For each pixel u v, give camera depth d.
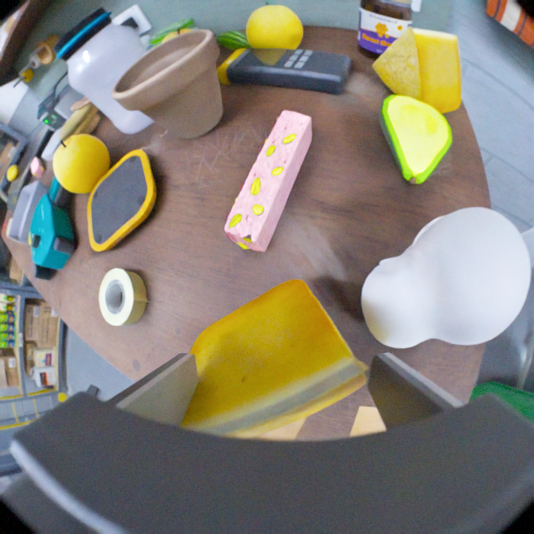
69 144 0.167
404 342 0.099
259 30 0.176
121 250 0.203
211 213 0.187
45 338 1.082
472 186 0.143
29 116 0.492
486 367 0.723
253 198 0.146
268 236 0.161
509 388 0.485
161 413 0.057
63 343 1.327
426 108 0.131
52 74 0.287
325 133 0.183
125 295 0.168
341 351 0.063
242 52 0.203
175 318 0.175
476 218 0.074
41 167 0.317
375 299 0.111
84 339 0.195
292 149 0.150
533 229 0.436
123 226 0.186
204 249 0.182
